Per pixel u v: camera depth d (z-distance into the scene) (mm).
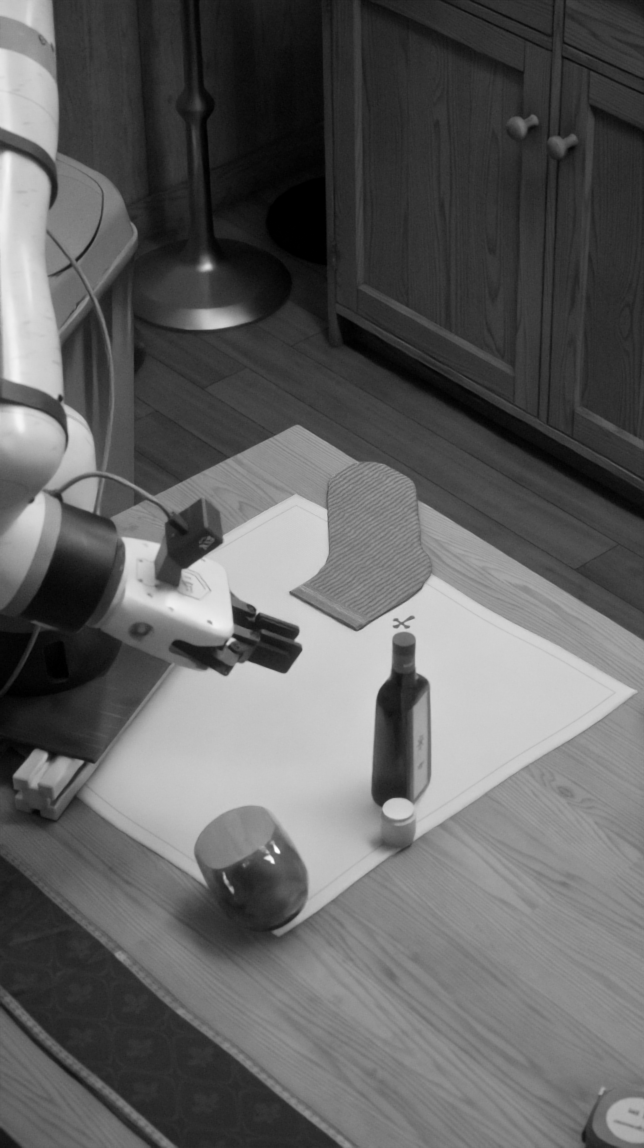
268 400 4466
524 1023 2194
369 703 2513
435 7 4023
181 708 2513
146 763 2453
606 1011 2203
